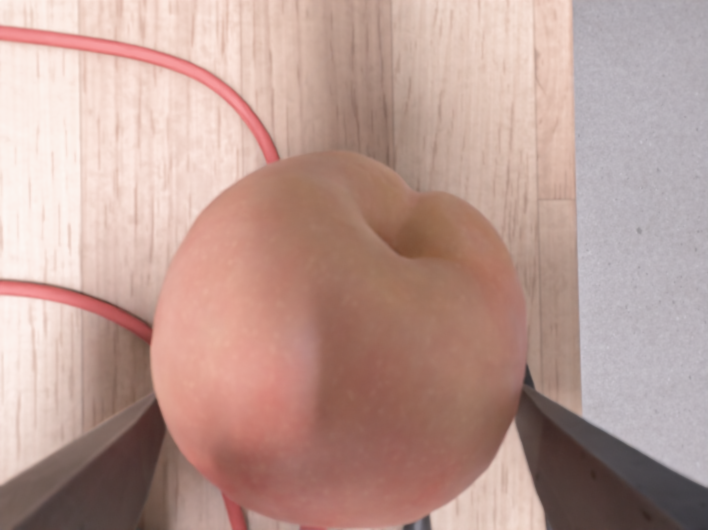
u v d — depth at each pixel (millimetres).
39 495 82
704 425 1143
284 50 163
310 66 164
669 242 1144
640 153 1141
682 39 1157
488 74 170
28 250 154
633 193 1137
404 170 166
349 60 165
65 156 156
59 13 156
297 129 163
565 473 101
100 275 156
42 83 155
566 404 170
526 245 170
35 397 153
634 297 1132
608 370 1123
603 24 1138
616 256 1130
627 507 84
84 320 155
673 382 1137
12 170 154
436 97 168
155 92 159
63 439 154
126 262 157
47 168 155
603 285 1125
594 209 1127
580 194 1124
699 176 1154
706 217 1154
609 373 1123
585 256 1123
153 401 115
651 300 1136
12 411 153
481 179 169
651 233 1140
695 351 1144
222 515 158
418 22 168
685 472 1136
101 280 156
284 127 163
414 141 167
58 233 155
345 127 165
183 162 159
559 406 111
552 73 172
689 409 1140
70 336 155
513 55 171
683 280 1145
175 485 157
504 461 168
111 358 156
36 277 154
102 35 157
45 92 155
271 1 163
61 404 154
